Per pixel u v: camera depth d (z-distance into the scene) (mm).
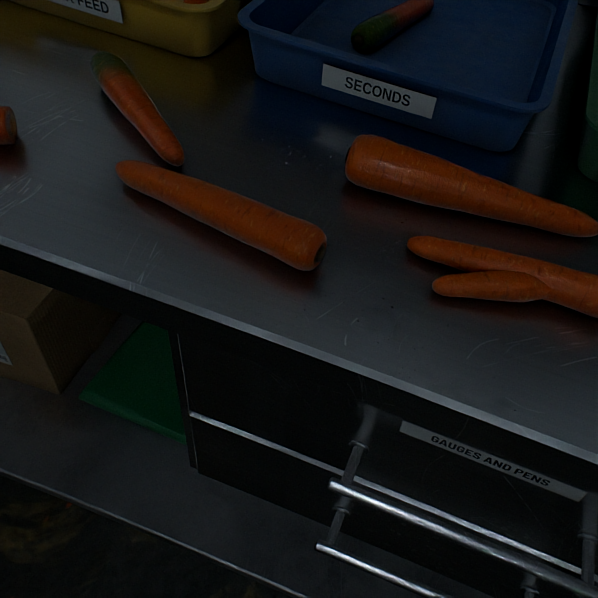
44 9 626
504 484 436
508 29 742
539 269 423
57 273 421
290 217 422
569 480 382
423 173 476
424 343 400
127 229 438
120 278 406
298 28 672
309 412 463
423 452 445
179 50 605
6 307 890
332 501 561
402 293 428
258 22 586
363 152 479
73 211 444
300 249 408
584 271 468
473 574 563
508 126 535
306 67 565
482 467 431
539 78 603
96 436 997
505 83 649
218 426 535
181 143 515
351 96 571
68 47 594
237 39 650
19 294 908
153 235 437
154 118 493
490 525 486
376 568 534
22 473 945
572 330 425
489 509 469
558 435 366
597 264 475
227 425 534
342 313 409
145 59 598
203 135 526
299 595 877
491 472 431
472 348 402
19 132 497
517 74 666
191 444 603
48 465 957
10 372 1025
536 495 432
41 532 1097
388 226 476
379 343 395
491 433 377
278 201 480
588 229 481
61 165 476
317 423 470
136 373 1053
